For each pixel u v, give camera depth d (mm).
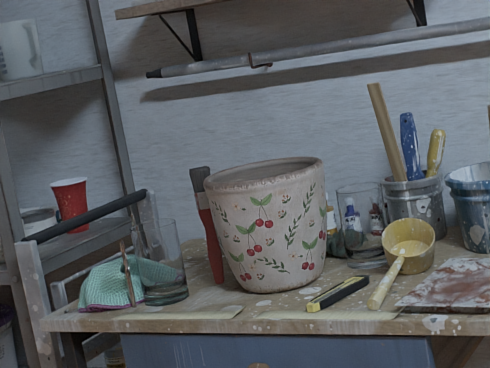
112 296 1627
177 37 1897
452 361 1408
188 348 1497
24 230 1947
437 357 1351
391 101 1790
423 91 1756
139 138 2082
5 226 1752
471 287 1341
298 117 1889
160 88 2026
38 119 2204
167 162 2061
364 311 1368
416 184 1650
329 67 1833
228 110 1960
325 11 1811
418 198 1656
